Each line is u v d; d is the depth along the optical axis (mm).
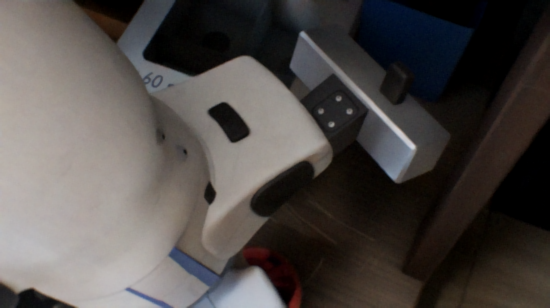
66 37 181
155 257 242
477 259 562
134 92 213
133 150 209
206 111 289
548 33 238
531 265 561
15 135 168
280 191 284
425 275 457
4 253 197
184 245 252
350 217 492
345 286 467
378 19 483
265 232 485
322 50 335
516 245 569
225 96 293
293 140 279
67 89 178
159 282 255
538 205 1008
